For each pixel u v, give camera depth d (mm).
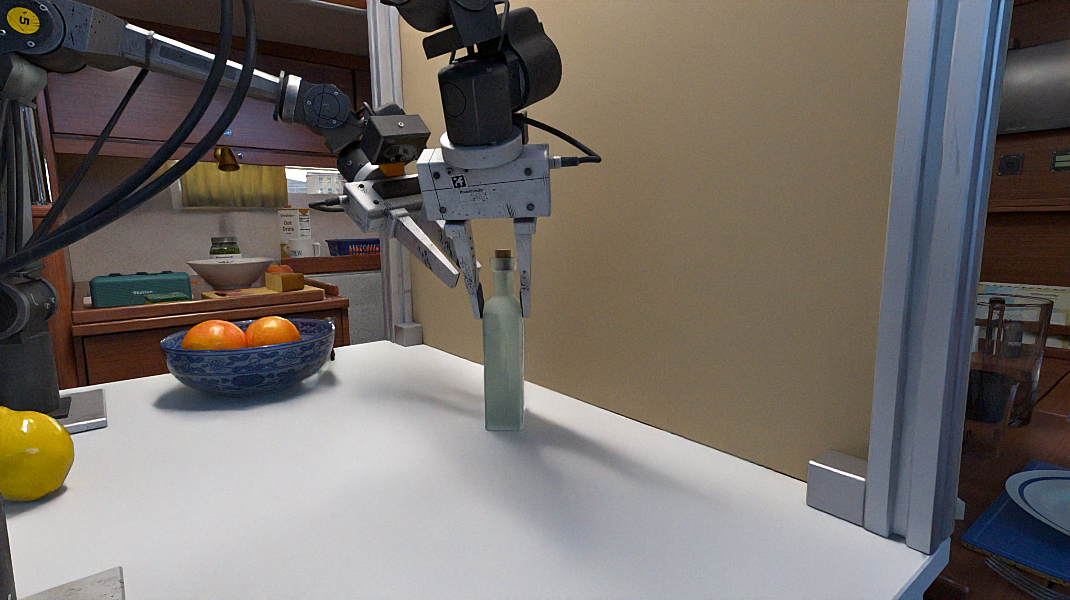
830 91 413
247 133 1742
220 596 327
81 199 1737
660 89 531
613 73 575
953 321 336
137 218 1826
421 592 326
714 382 515
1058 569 497
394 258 968
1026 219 1893
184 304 1088
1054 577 488
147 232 1843
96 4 1443
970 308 354
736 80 470
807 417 450
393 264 968
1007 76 1844
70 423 583
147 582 341
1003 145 1920
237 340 716
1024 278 1911
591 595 322
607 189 597
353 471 484
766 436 480
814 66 420
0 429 426
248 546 376
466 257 523
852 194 408
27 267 592
